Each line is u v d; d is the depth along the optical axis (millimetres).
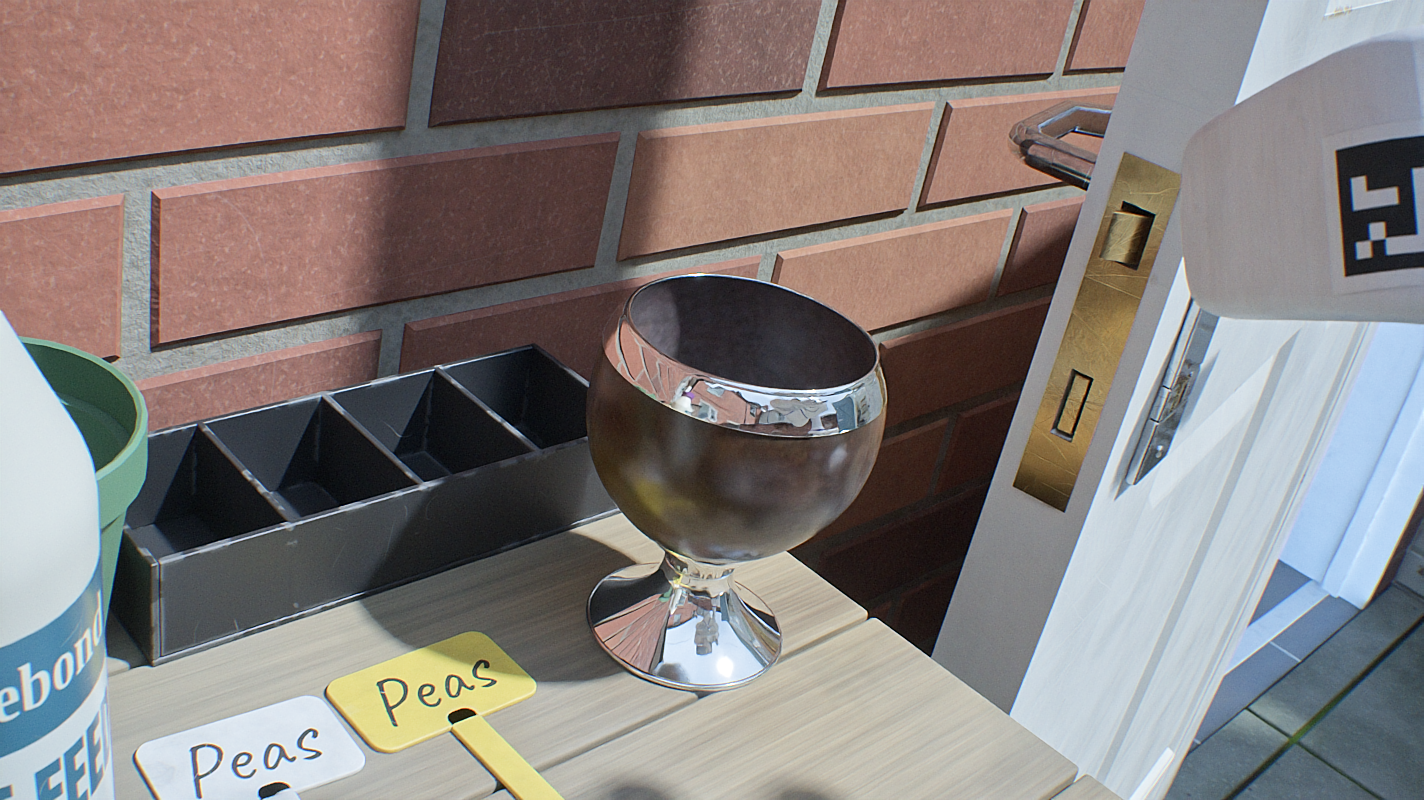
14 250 452
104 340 492
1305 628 2236
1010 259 911
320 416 525
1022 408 594
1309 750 1961
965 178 828
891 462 927
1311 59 587
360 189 541
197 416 536
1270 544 1356
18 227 449
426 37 532
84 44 435
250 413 502
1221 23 501
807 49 680
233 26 470
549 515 536
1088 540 613
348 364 577
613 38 592
